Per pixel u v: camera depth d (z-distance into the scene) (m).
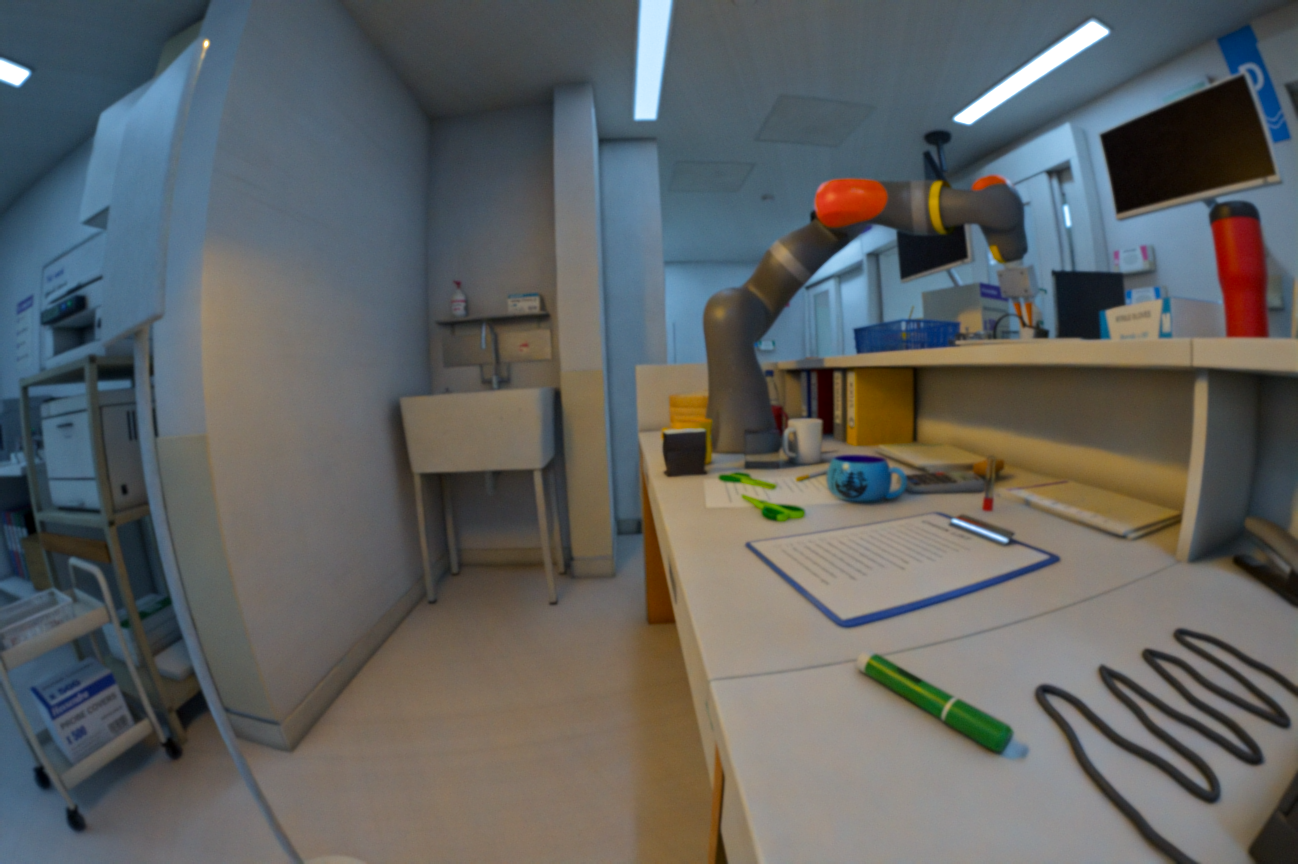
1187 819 0.081
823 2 1.431
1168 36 0.757
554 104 2.163
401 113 1.941
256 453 1.137
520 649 1.766
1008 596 0.358
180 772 0.821
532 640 1.837
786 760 0.225
